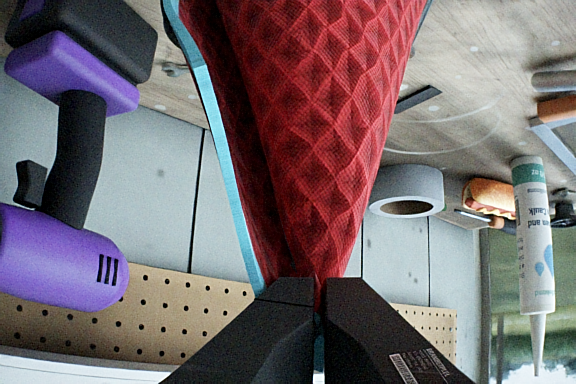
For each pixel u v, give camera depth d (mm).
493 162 633
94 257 315
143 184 520
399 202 738
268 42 127
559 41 359
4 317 366
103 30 325
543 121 464
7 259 251
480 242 1088
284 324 100
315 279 120
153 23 384
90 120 338
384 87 132
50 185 316
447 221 938
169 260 522
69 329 406
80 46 312
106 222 481
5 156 418
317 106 123
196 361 87
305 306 107
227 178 98
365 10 129
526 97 458
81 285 304
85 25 309
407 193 645
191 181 564
